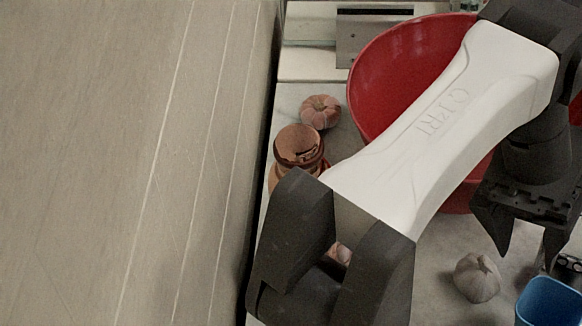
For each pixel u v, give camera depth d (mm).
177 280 663
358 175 478
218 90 822
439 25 1051
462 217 1016
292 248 478
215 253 829
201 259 758
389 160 483
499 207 723
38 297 380
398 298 470
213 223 814
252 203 1091
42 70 377
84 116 435
